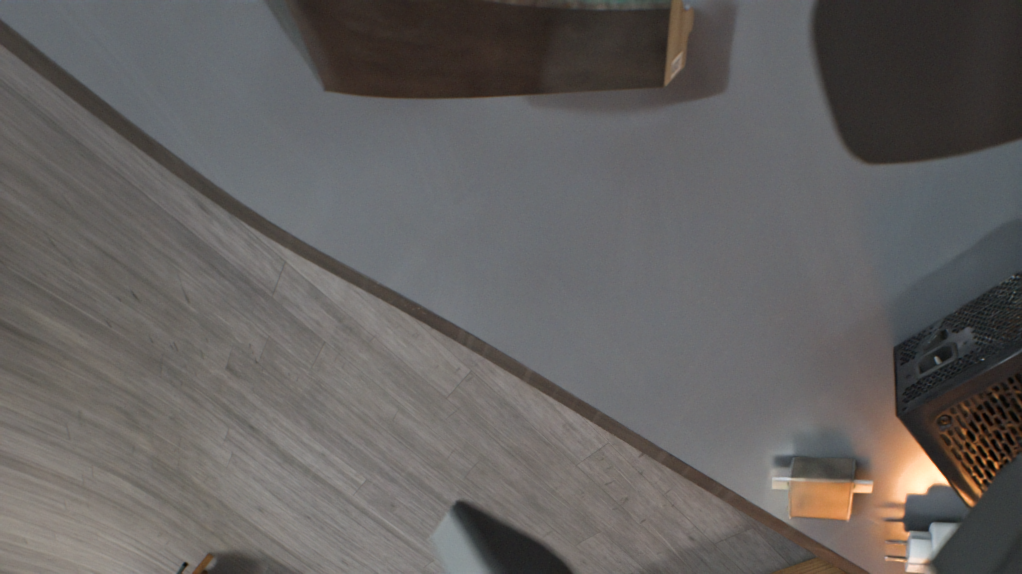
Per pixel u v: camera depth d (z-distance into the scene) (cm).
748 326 41.4
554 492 191.2
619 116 32.8
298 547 272.4
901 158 8.0
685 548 194.7
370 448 200.1
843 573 162.7
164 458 245.5
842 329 39.6
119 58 40.7
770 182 33.5
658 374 46.5
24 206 163.6
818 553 57.1
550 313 44.9
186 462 242.7
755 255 37.4
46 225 165.6
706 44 29.4
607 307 43.3
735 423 48.1
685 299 41.1
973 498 37.0
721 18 28.7
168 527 301.5
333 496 229.9
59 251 170.9
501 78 23.4
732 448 50.1
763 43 28.9
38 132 146.6
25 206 163.5
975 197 31.0
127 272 167.9
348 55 21.2
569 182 36.7
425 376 167.7
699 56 29.8
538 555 8.6
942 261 34.0
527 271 42.7
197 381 197.1
